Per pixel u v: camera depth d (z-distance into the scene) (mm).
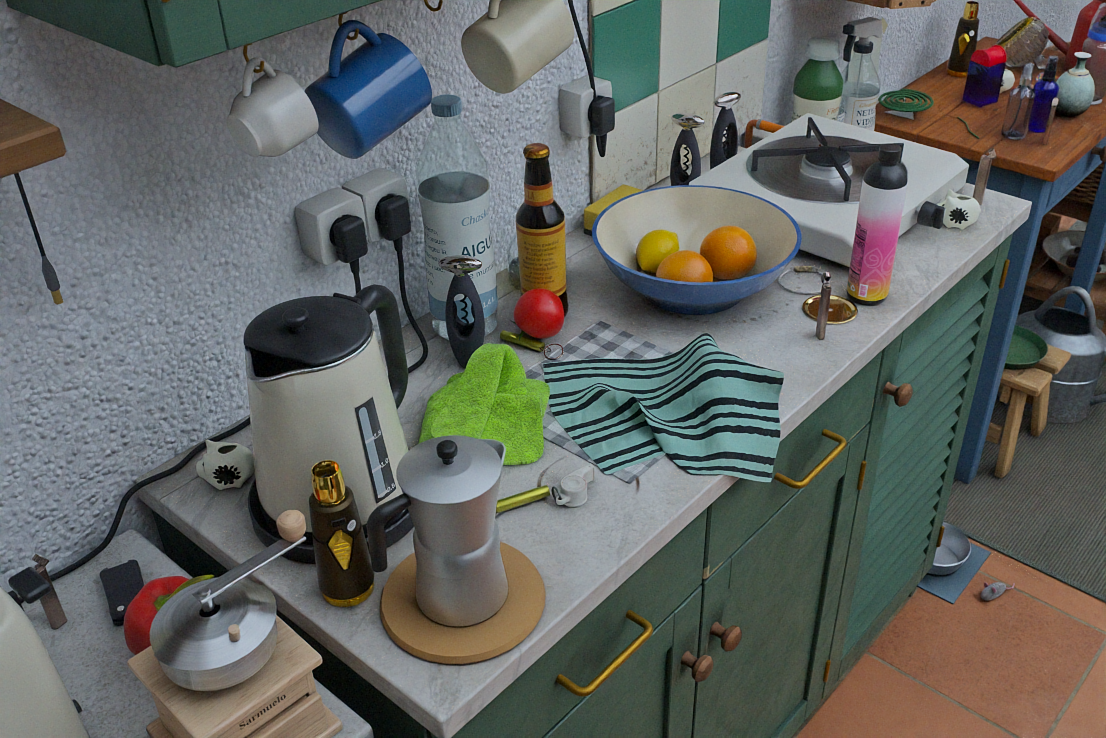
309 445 1021
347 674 1048
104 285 1084
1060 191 2128
